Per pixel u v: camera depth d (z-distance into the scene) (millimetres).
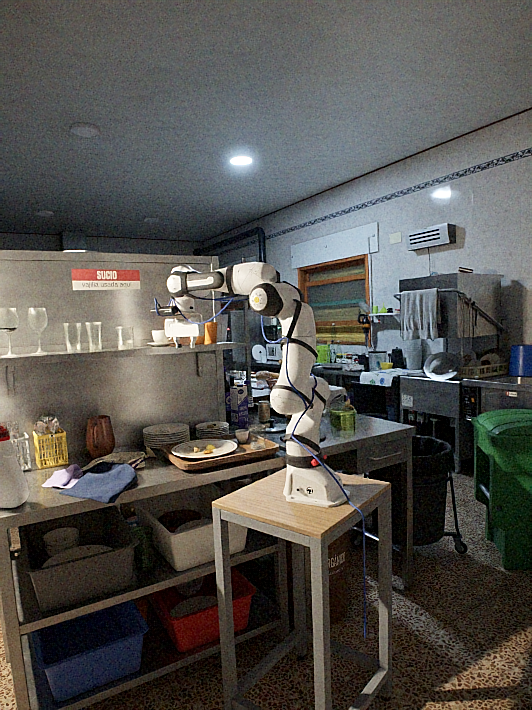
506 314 4325
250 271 1552
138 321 2154
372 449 2152
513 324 4274
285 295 1494
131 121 3966
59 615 1481
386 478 2580
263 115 3979
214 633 1813
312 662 1877
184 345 2029
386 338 5676
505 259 4288
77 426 2034
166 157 4887
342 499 1452
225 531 1504
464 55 3107
